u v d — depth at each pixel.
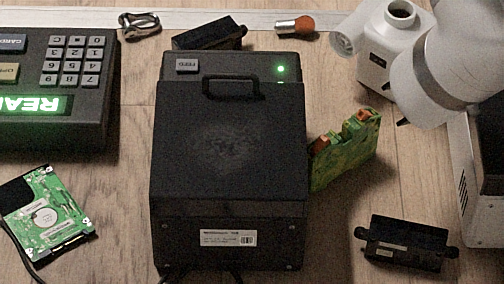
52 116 1.170
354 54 1.201
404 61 1.023
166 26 1.321
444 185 1.183
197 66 1.122
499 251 1.132
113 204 1.161
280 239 1.061
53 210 1.144
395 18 1.187
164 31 1.316
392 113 1.243
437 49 0.961
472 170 1.089
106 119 1.201
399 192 1.176
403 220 1.108
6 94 1.196
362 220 1.153
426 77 0.977
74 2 2.516
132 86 1.262
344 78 1.274
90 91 1.204
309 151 1.131
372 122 1.154
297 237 1.058
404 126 1.232
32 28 1.292
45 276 1.106
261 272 1.112
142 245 1.130
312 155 1.128
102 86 1.211
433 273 1.115
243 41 1.308
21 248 1.121
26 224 1.132
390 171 1.193
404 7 1.211
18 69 1.224
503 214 1.081
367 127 1.155
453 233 1.145
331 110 1.244
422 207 1.164
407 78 1.016
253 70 1.126
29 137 1.178
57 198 1.153
